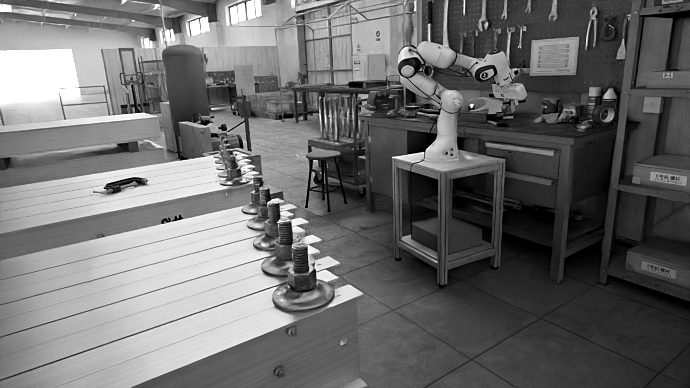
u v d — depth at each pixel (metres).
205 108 6.436
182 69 6.116
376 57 10.849
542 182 2.372
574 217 2.824
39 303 1.019
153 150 5.167
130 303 0.999
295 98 9.929
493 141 2.624
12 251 1.564
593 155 2.498
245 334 0.860
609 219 2.305
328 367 1.016
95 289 1.073
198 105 6.323
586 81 2.731
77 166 4.758
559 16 2.790
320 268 1.125
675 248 2.325
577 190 2.472
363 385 1.054
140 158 5.103
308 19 13.553
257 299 0.988
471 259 2.507
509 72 2.281
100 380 0.750
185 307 0.970
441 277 2.427
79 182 2.188
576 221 2.812
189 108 6.266
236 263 1.179
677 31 2.320
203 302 0.987
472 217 3.041
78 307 0.993
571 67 2.786
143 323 0.915
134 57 11.992
